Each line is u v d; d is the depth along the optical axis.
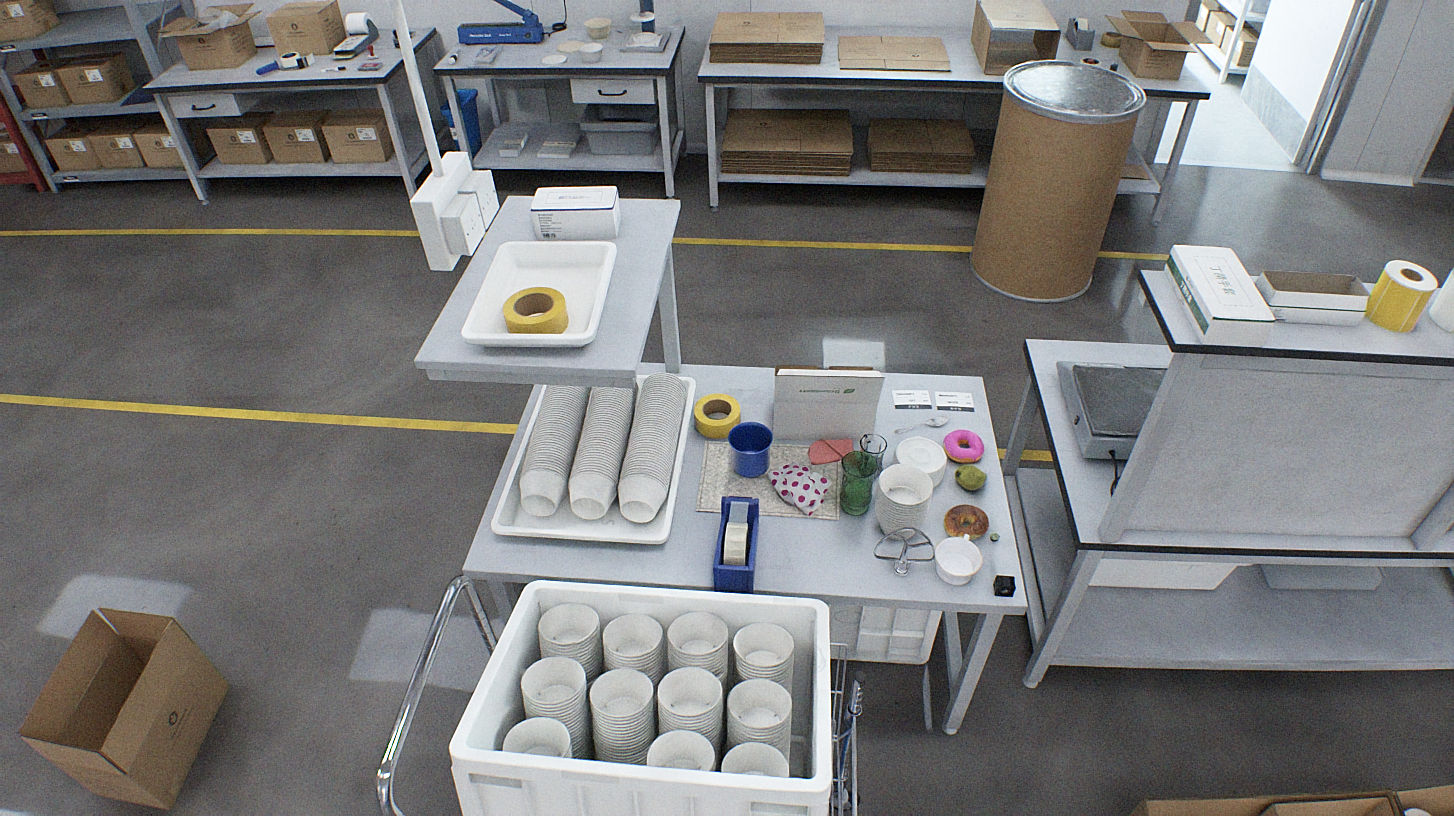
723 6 4.344
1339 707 2.238
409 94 4.840
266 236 4.340
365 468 3.064
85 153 4.743
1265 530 1.871
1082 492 1.997
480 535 1.948
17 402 3.391
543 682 1.587
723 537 1.850
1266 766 2.130
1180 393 1.566
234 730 2.292
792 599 1.645
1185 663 2.212
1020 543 2.531
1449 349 1.453
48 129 5.174
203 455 3.130
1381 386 1.553
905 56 3.957
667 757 1.472
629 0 4.366
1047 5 4.167
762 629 1.658
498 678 1.472
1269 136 4.970
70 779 2.155
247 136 4.462
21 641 2.494
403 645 2.507
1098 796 2.108
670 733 1.470
